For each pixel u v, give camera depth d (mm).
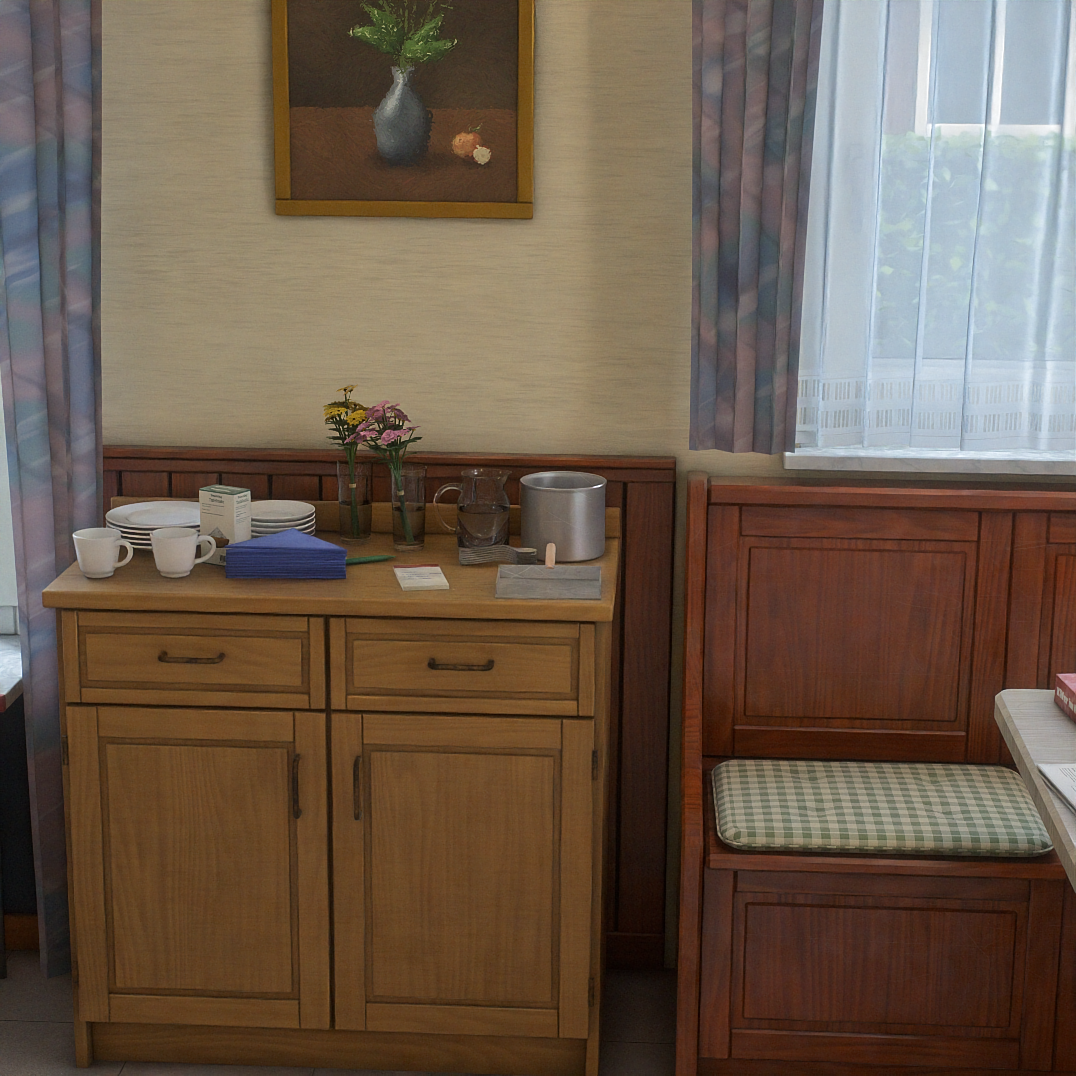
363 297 3823
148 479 3908
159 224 3814
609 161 3741
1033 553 3784
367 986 3602
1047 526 3775
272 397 3876
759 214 3572
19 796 4085
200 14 3723
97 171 3612
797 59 3492
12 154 3607
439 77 3709
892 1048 3564
